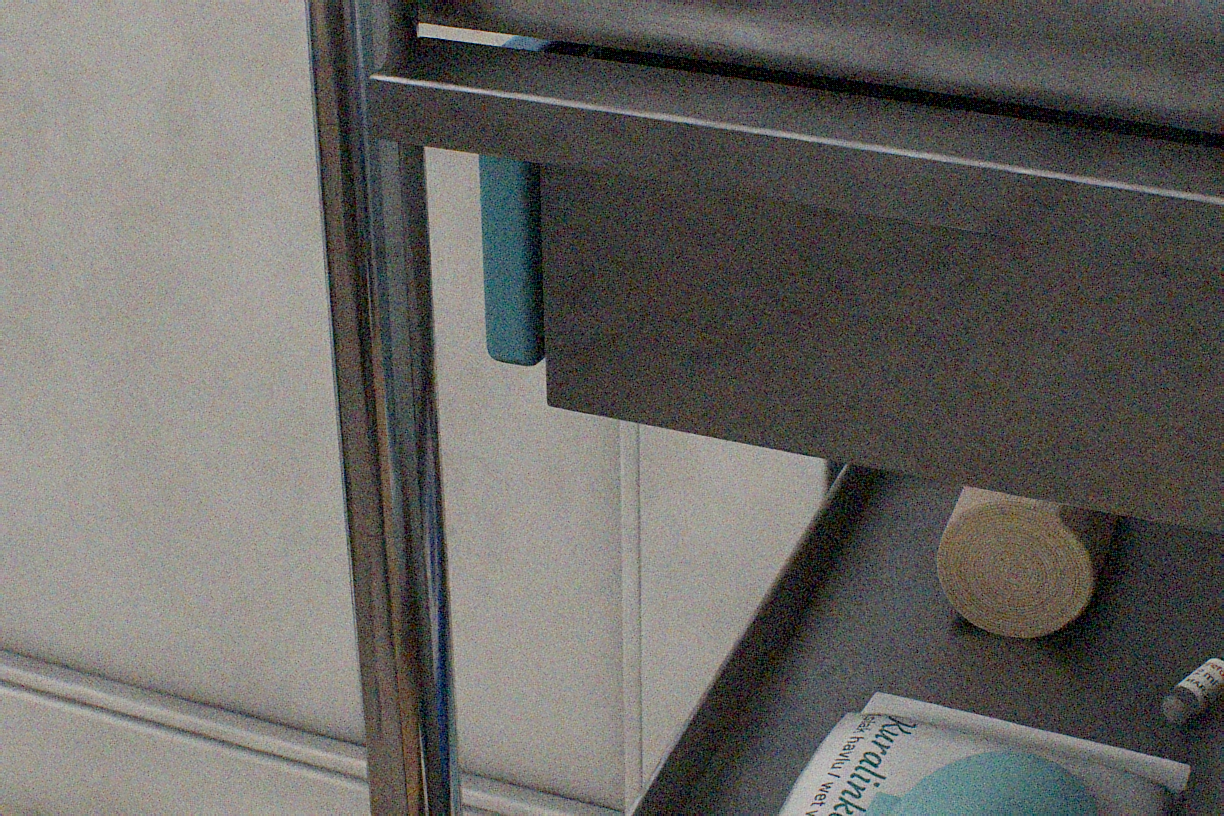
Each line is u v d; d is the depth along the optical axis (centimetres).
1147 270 38.9
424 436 42.2
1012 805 61.5
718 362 43.0
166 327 121.4
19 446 129.8
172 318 121.0
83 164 118.5
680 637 114.7
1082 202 34.6
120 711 134.1
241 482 124.4
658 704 117.3
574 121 37.4
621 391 44.2
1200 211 34.0
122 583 131.6
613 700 121.5
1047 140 35.7
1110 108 35.9
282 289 117.2
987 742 66.0
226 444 123.6
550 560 118.7
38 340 125.4
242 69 111.9
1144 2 34.8
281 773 130.3
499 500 118.2
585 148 37.5
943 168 35.3
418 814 46.1
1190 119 35.5
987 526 74.3
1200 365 39.3
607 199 42.3
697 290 42.5
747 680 72.0
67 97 116.9
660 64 48.0
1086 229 34.8
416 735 45.1
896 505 83.2
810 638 76.1
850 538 80.9
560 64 38.7
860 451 42.7
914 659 75.0
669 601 113.9
